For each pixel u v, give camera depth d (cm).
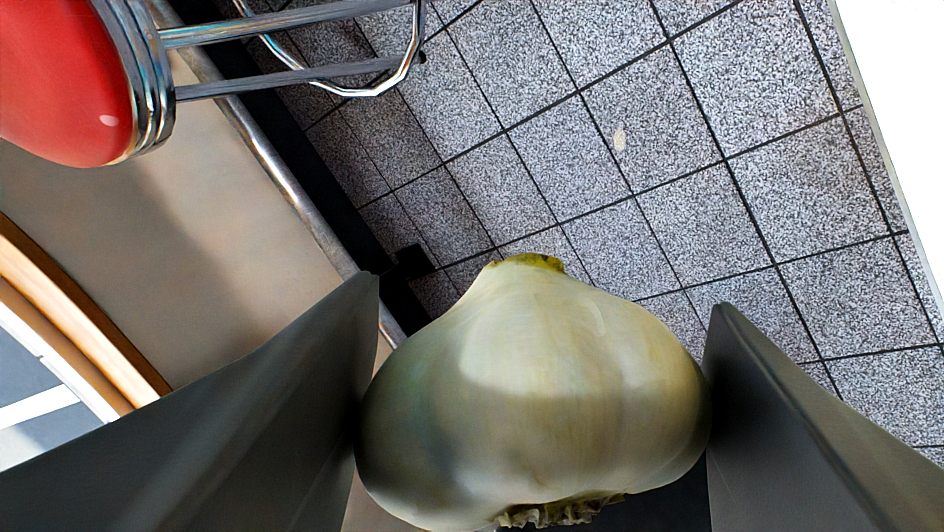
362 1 95.3
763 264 125.1
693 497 141.0
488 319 8.8
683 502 139.3
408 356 9.2
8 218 126.6
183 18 153.8
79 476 5.6
